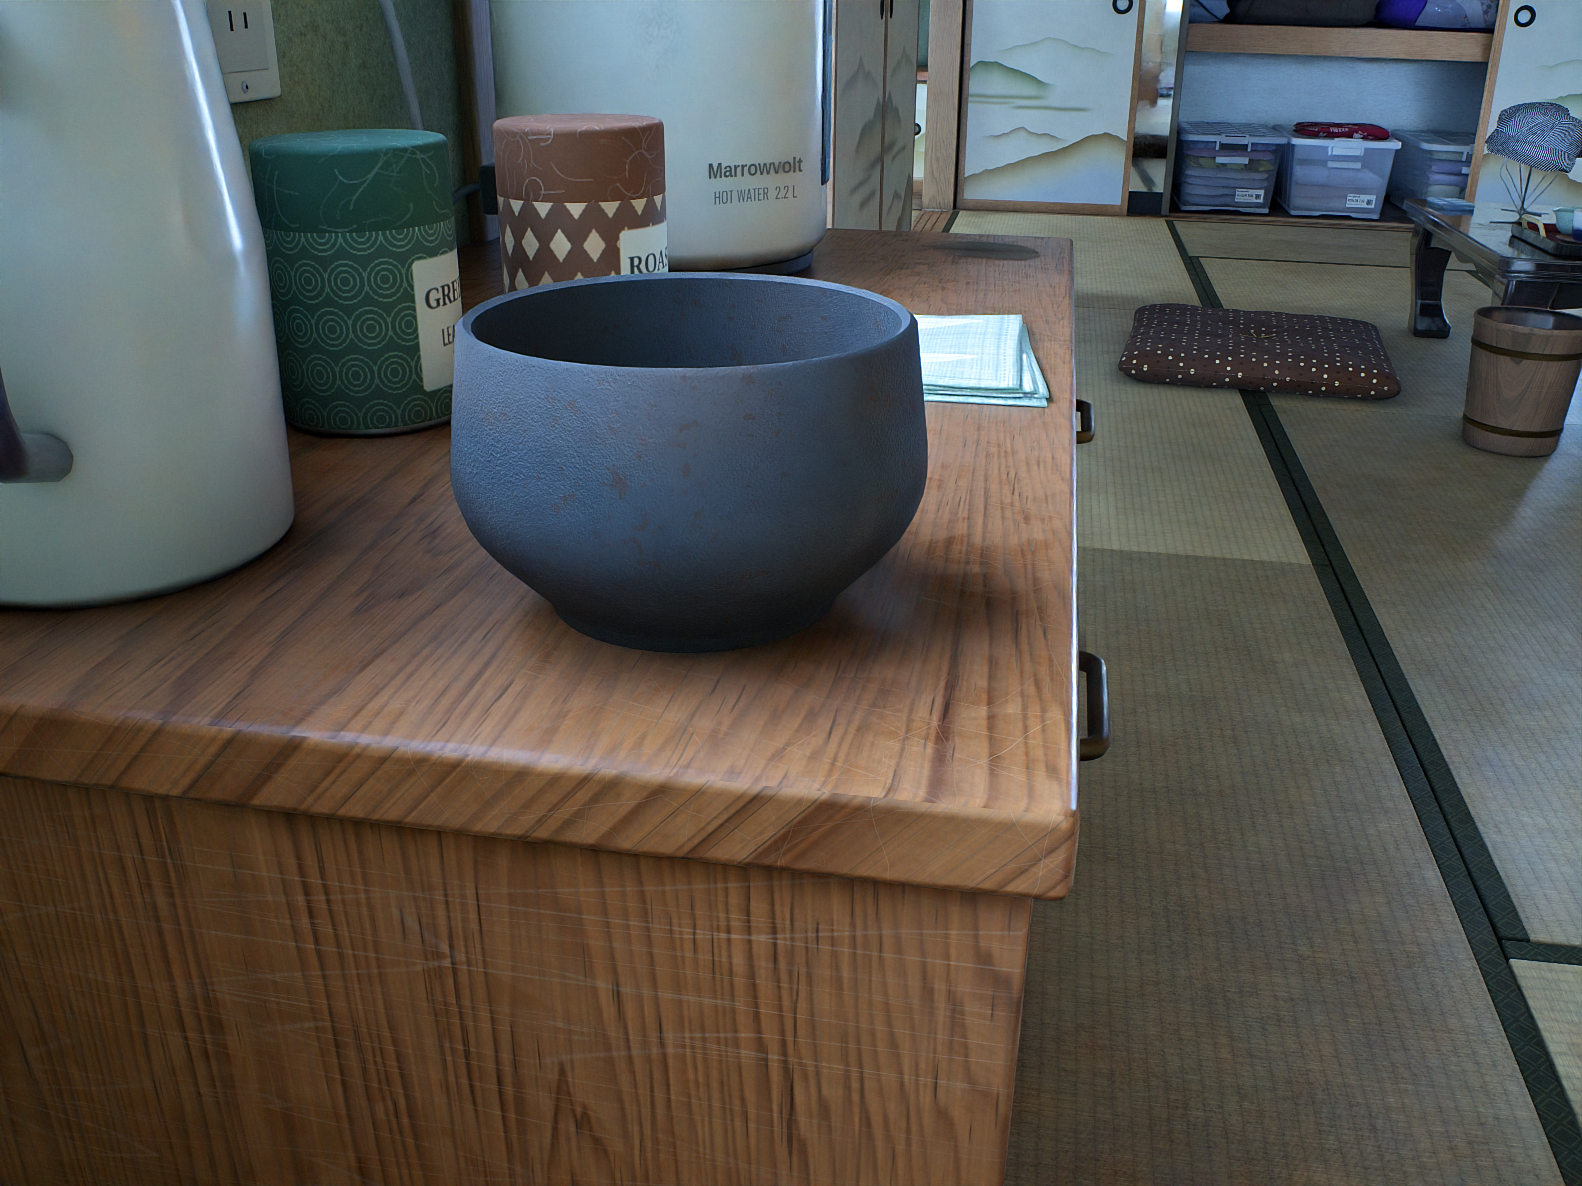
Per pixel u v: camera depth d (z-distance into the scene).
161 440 0.382
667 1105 0.365
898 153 3.720
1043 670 0.362
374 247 0.515
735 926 0.337
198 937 0.372
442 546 0.438
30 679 0.351
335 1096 0.387
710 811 0.314
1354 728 1.660
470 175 0.957
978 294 0.814
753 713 0.339
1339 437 2.769
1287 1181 1.017
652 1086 0.363
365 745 0.326
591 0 0.743
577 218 0.586
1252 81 6.079
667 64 0.754
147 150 0.360
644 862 0.334
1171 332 3.207
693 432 0.321
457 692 0.347
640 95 0.760
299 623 0.384
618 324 0.429
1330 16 5.286
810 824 0.311
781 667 0.362
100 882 0.371
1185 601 2.006
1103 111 5.409
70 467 0.370
